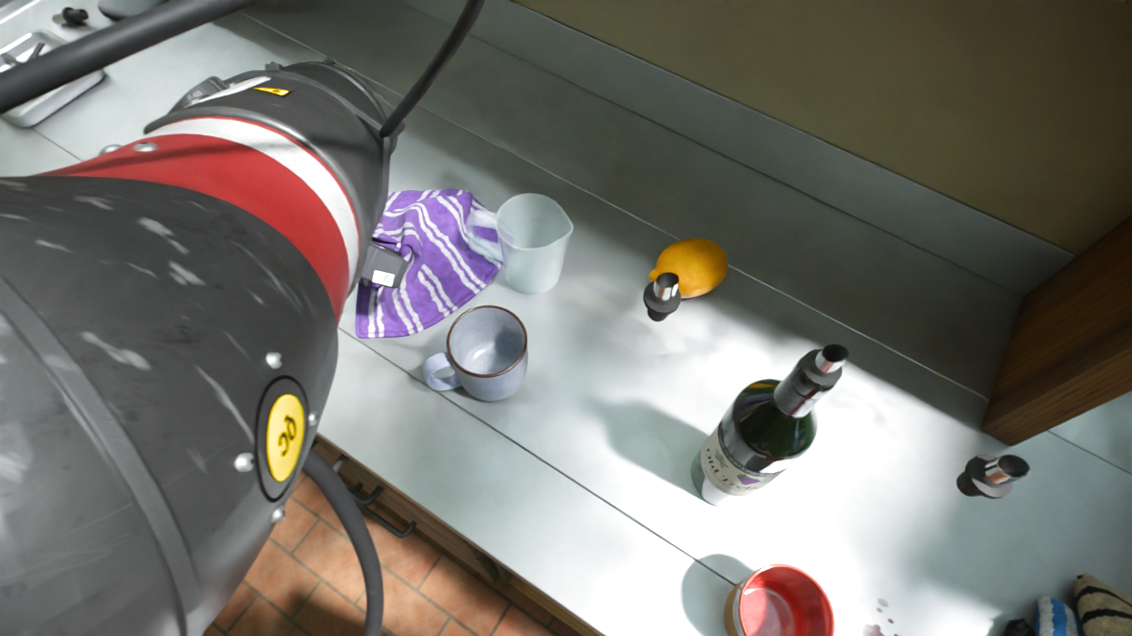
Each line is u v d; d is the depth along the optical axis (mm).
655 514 702
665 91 929
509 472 720
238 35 1055
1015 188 746
